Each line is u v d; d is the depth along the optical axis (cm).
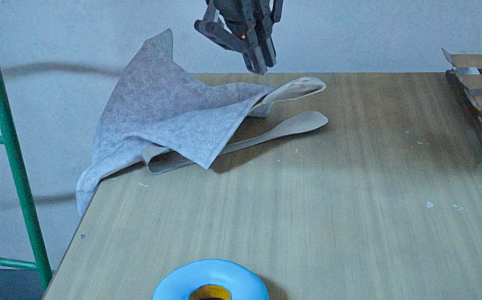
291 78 97.2
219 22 63.0
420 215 65.4
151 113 81.4
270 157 76.7
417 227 63.7
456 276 57.2
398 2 112.7
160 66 80.4
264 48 69.3
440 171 72.6
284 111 87.4
